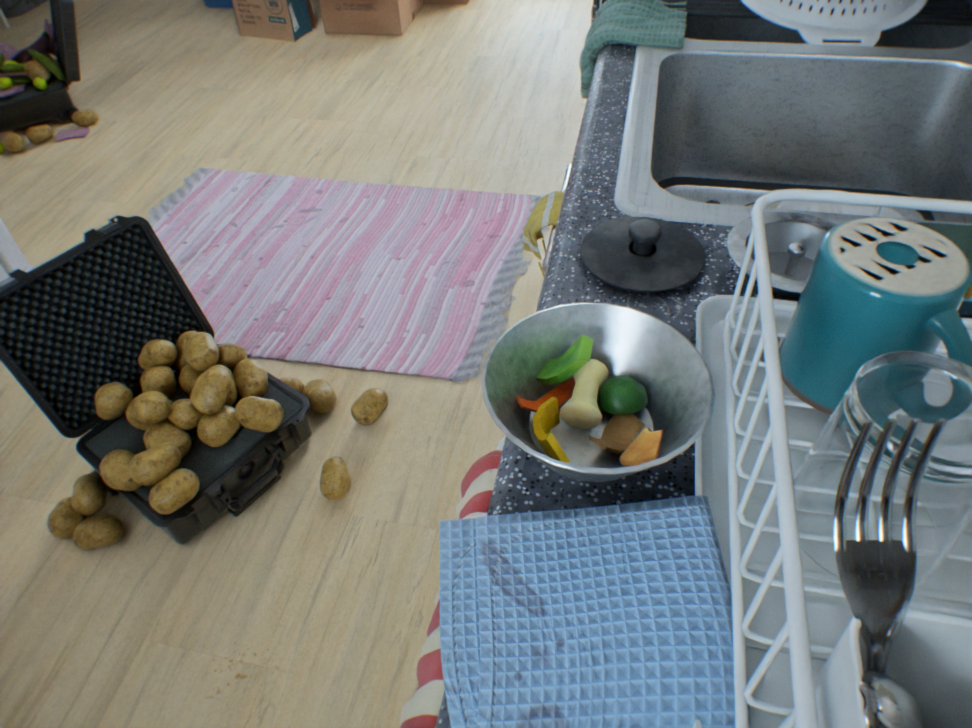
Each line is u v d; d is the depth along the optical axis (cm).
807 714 22.7
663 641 34.5
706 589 36.3
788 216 58.7
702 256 58.0
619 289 57.1
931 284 36.8
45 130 278.3
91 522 144.8
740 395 44.5
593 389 46.0
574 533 40.0
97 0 407.0
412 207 231.2
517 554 39.5
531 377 47.8
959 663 24.0
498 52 319.0
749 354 50.5
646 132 74.6
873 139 91.5
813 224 57.7
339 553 143.7
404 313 194.0
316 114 284.9
